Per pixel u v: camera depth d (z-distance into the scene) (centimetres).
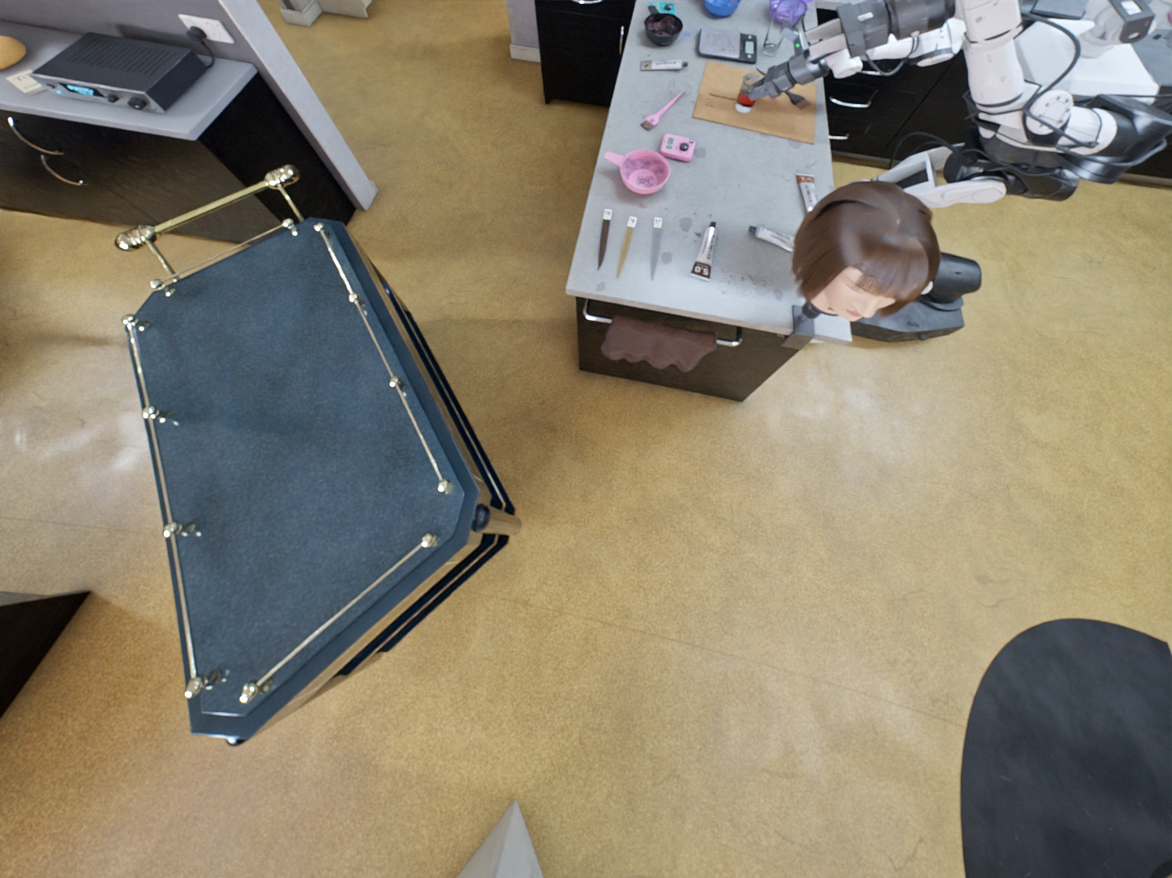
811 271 88.3
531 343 197.2
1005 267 226.3
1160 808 140.2
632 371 181.1
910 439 183.4
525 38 282.7
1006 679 149.5
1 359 188.9
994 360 201.7
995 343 205.8
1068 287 222.1
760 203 131.9
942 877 131.5
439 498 98.8
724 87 156.6
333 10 309.8
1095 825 137.4
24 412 179.3
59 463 170.9
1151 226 242.7
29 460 171.5
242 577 91.8
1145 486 180.0
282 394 108.7
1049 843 135.1
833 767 138.6
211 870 128.2
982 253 230.0
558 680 144.2
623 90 154.6
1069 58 112.0
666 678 145.3
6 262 209.9
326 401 108.2
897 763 139.9
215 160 155.0
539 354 194.9
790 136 145.6
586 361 181.1
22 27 164.0
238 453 102.3
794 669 147.8
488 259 217.7
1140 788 141.5
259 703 83.7
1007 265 227.0
